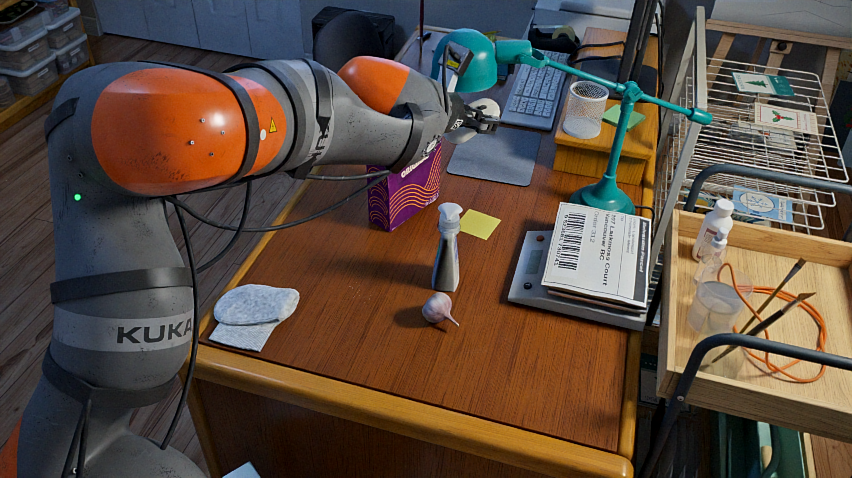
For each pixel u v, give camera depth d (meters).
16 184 2.709
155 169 0.638
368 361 1.148
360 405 1.083
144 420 1.911
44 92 3.135
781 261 1.333
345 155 0.895
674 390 1.078
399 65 0.977
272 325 1.194
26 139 2.951
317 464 1.233
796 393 1.095
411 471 1.155
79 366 0.672
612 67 1.749
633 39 1.372
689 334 1.184
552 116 1.744
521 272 1.293
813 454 1.884
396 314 1.230
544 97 1.805
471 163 1.588
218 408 1.211
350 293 1.267
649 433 1.346
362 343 1.177
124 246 0.691
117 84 0.640
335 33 1.884
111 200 0.707
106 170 0.655
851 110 2.723
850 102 2.711
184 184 0.663
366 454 1.163
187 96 0.638
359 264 1.326
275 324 1.198
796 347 0.945
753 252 1.351
